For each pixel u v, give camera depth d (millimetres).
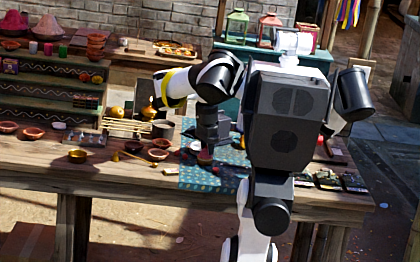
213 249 3714
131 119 3066
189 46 4601
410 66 6419
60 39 4286
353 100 2135
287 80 2025
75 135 2807
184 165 2690
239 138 3033
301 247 3347
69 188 2567
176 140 2913
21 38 4229
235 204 2604
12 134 2737
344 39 9025
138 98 3121
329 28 4466
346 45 8699
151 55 4279
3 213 3759
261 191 2141
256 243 2432
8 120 2863
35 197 3973
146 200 2591
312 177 2754
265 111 2017
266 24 4276
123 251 3574
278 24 4281
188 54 4303
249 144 2117
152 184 2555
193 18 5812
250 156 2182
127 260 3501
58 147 2684
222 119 2917
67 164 2555
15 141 2680
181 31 5850
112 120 2950
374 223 4260
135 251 3589
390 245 4028
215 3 5767
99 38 2961
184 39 5879
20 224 3299
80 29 4561
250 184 2251
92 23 5813
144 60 4237
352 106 2132
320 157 2912
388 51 8717
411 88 6234
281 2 5773
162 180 2550
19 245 3131
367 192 2660
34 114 2874
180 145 2869
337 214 2627
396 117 6268
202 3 5766
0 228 3615
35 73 3091
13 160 2524
